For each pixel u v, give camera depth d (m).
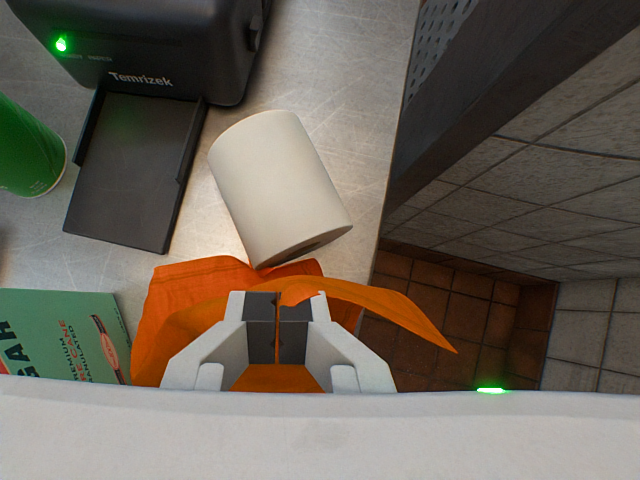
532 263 0.789
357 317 0.217
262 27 0.235
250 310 0.093
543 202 0.477
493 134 0.358
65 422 0.054
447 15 0.737
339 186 0.237
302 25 0.249
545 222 0.542
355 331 0.228
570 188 0.421
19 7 0.176
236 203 0.188
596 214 0.471
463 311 1.057
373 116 0.238
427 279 1.079
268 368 0.214
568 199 0.449
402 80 0.237
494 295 1.048
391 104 0.237
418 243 0.911
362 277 0.230
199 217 0.246
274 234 0.174
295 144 0.178
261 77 0.249
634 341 0.678
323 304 0.093
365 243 0.232
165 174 0.241
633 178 0.372
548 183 0.423
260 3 0.212
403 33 0.240
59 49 0.205
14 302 0.144
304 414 0.053
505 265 0.875
